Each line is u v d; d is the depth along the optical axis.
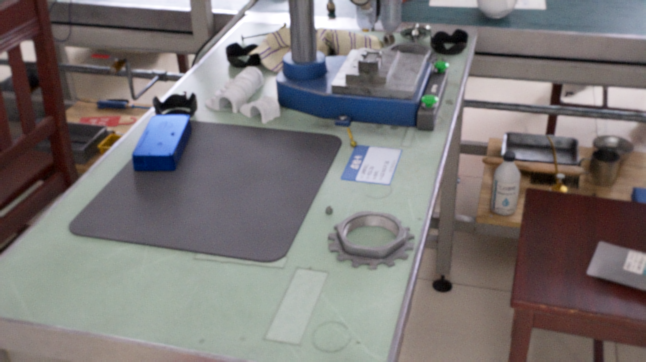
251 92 1.505
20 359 1.037
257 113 1.446
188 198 1.192
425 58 1.480
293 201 1.175
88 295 1.004
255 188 1.211
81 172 2.340
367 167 1.263
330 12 1.928
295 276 1.024
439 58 1.653
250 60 1.625
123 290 1.010
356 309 0.963
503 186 1.993
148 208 1.171
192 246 1.083
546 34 1.764
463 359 1.892
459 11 1.907
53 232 1.131
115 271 1.046
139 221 1.141
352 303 0.973
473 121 2.985
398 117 1.376
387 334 0.923
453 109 1.438
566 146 2.336
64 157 1.888
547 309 1.400
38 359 1.026
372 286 1.001
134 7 2.017
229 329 0.939
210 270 1.041
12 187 1.812
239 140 1.351
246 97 1.489
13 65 1.647
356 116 1.398
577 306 1.392
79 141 2.468
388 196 1.187
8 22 1.593
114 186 1.230
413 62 1.460
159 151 1.257
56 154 1.891
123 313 0.971
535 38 1.776
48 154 1.946
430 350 1.921
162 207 1.172
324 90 1.403
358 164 1.272
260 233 1.105
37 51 1.731
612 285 1.440
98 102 2.690
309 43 1.428
